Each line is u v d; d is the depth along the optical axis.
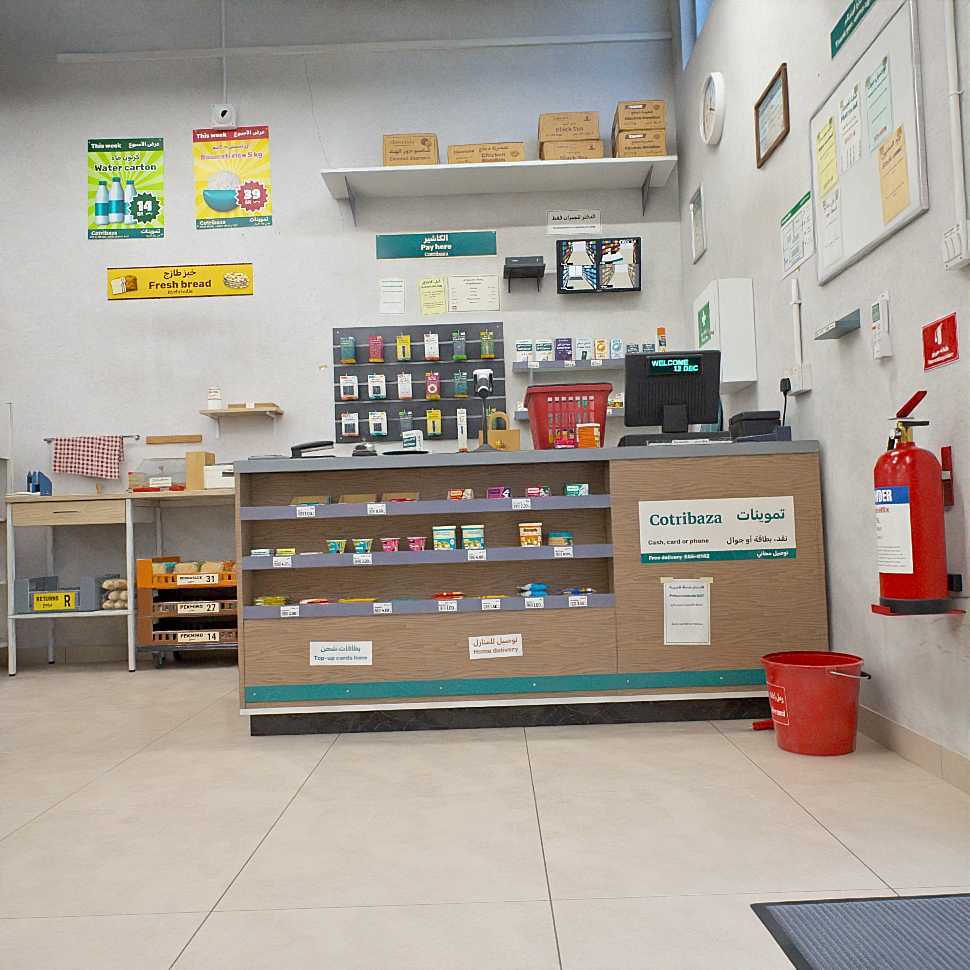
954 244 1.927
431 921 1.465
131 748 2.732
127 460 4.725
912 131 2.152
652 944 1.359
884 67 2.284
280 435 4.727
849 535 2.649
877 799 2.002
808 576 2.803
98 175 4.791
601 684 2.789
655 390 3.152
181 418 4.734
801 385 2.914
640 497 2.817
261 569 2.951
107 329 4.757
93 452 4.662
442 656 2.802
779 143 3.131
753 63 3.405
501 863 1.704
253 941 1.416
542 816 1.967
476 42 4.791
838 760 2.326
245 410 4.572
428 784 2.241
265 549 2.878
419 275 4.762
